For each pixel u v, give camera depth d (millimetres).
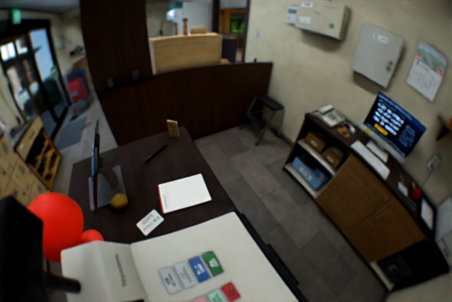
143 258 187
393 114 714
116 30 858
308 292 797
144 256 190
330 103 1343
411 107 622
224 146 1952
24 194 680
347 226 1031
